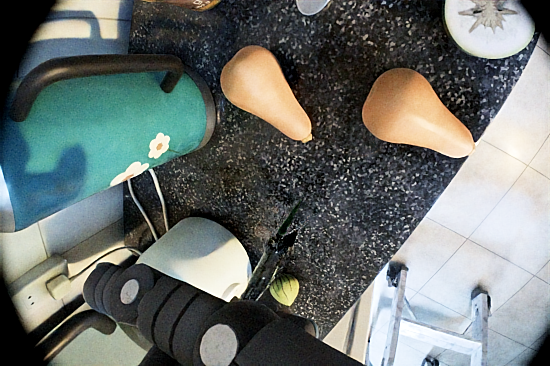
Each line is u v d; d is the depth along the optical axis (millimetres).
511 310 1160
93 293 104
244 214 405
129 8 340
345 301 403
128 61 183
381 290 1393
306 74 289
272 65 257
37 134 157
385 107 214
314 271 401
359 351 625
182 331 78
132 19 337
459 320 1292
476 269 1152
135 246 560
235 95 262
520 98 836
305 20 266
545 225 960
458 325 1307
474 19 181
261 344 68
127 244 570
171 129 279
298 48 280
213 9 294
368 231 340
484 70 226
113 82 223
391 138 232
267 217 391
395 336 1015
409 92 206
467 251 1135
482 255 1116
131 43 354
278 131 329
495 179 978
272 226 395
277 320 78
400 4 230
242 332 72
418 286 1301
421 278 1276
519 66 212
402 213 314
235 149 363
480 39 184
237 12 286
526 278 1074
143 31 339
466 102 243
